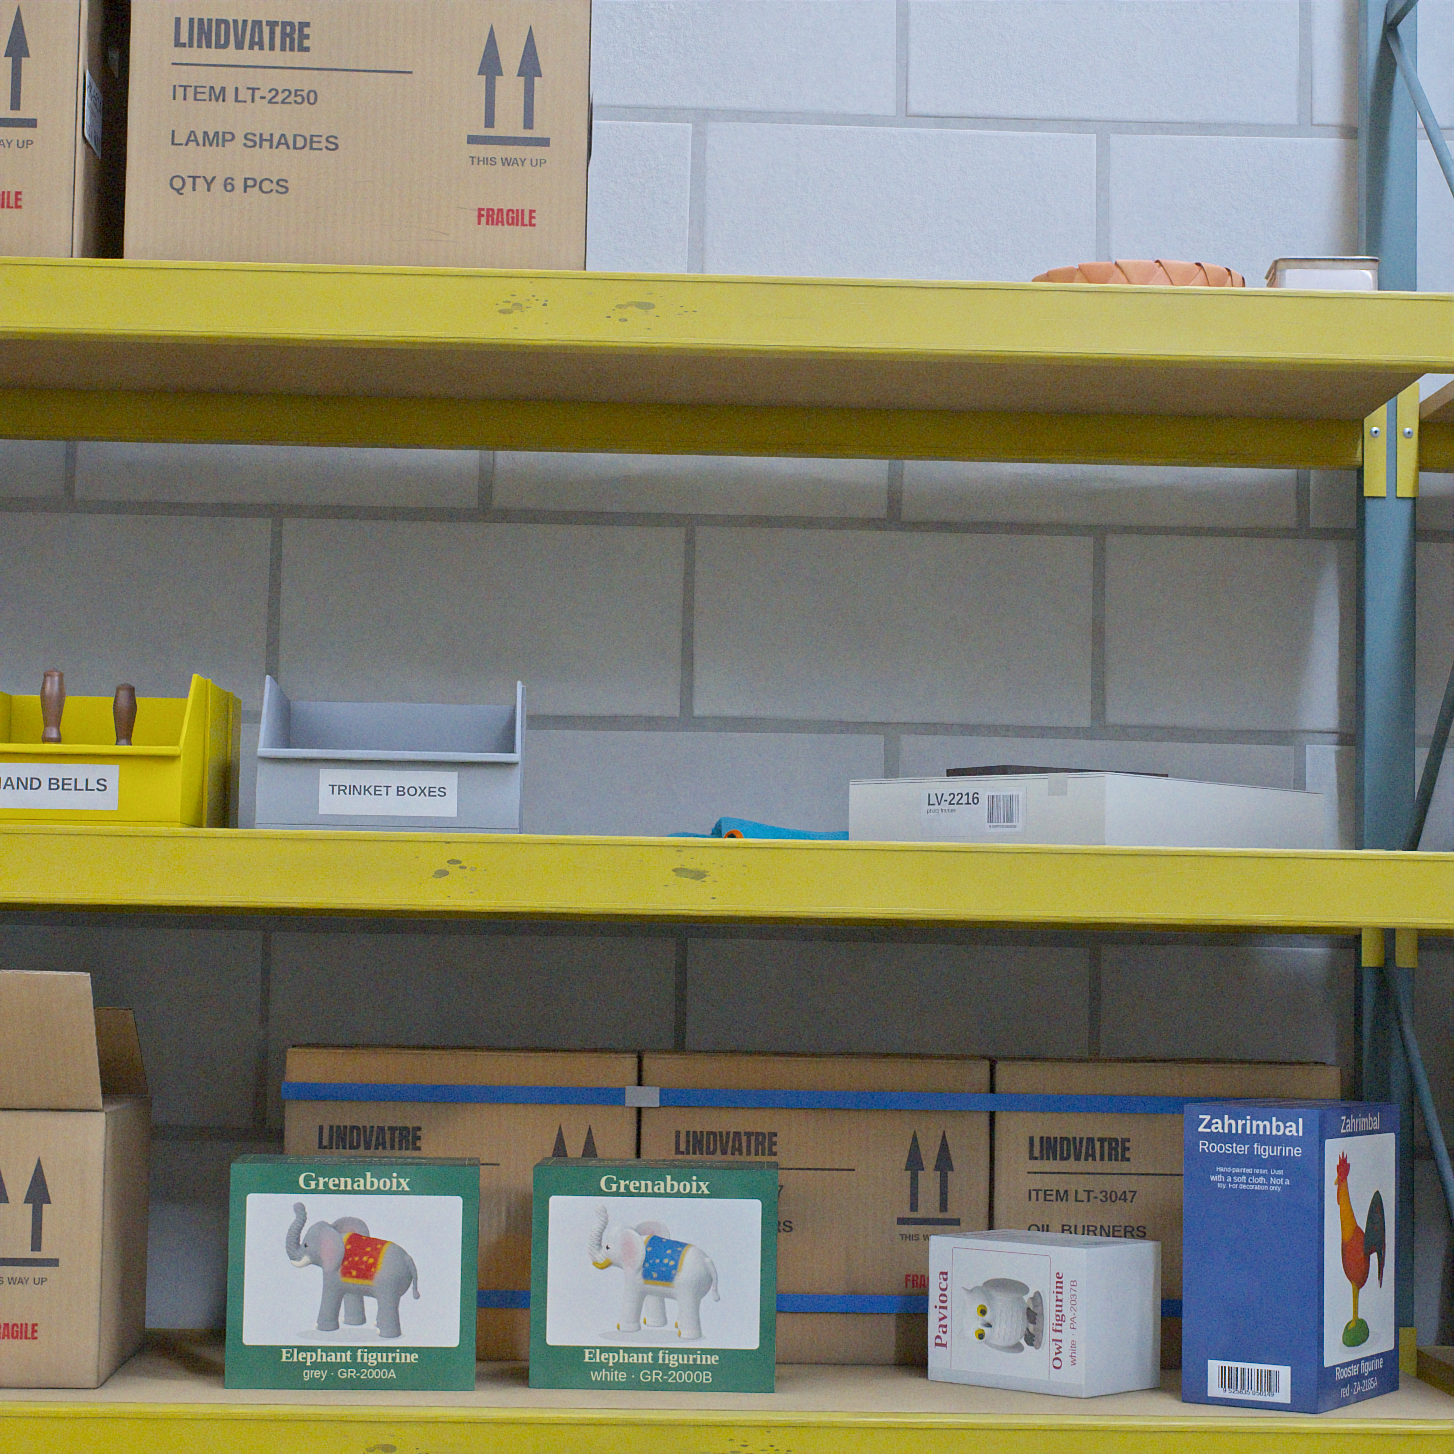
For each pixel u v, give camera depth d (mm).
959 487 3205
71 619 3166
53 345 2886
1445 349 2633
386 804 2628
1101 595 3205
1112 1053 3171
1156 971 3179
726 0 3232
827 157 3224
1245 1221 2659
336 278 2605
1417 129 3249
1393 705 3134
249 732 3164
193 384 3071
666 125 3221
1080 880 2592
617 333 2610
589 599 3185
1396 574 3143
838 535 3198
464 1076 2887
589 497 3191
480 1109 2885
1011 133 3232
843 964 3169
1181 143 3238
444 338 2604
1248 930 3117
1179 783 2723
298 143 2698
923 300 2621
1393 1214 2777
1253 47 3248
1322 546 3214
